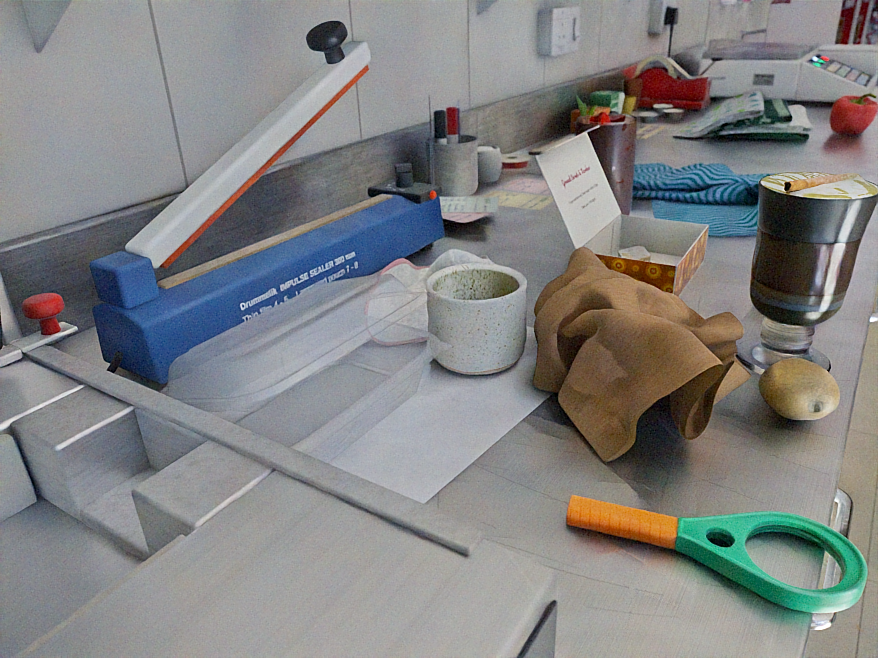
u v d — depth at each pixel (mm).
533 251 813
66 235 622
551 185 678
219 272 595
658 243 782
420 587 228
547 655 234
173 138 709
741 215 901
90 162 641
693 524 374
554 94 1419
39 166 603
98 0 615
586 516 381
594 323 475
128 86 656
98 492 334
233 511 266
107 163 655
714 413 490
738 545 359
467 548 239
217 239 767
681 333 436
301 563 240
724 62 1751
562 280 554
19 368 381
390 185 830
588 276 537
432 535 246
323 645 209
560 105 1456
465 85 1154
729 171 997
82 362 376
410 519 252
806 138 1322
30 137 592
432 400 519
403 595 225
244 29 754
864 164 1133
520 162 1192
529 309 664
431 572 234
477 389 530
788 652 313
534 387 530
